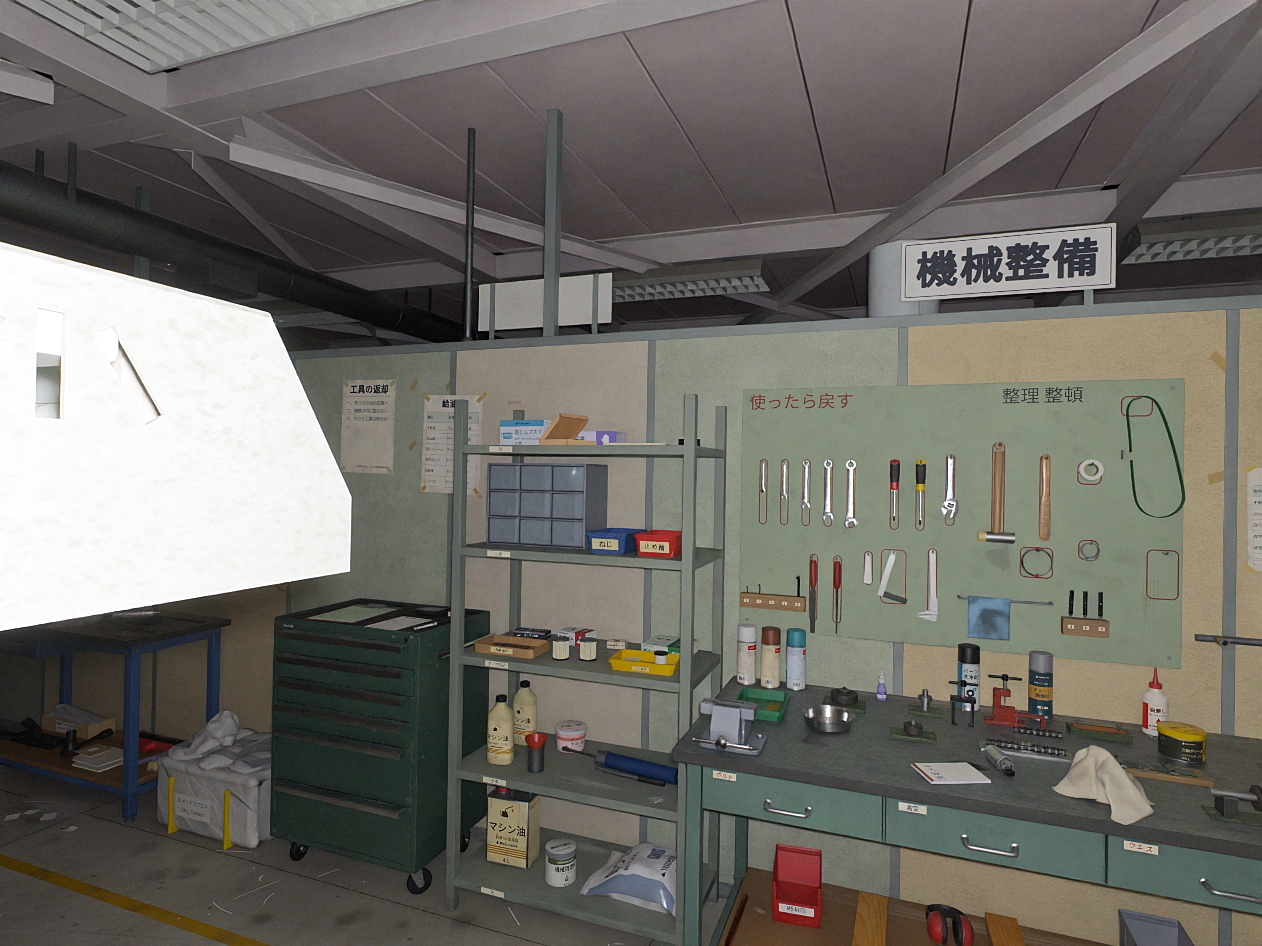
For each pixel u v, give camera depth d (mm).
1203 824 1496
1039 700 2123
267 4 1747
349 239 4523
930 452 2307
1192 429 2076
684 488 2169
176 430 258
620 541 2309
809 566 2439
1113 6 2177
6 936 2284
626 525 2707
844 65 2514
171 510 256
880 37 2350
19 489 212
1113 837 1534
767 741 1919
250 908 2451
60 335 225
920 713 2149
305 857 2778
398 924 2379
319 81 2335
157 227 3145
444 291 5799
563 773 2434
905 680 2347
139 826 2993
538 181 3566
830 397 2421
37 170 2878
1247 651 2023
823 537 2424
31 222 2768
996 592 2233
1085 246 2186
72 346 225
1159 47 2008
